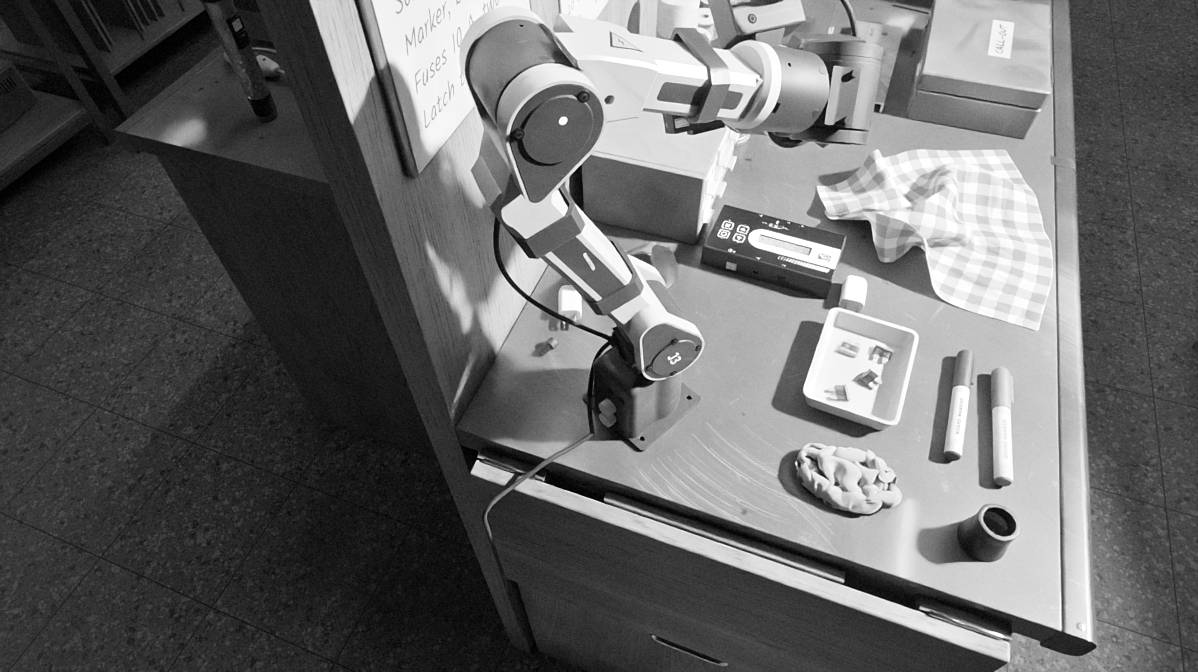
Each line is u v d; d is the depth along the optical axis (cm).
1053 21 119.3
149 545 158.2
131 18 251.3
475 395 77.4
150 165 242.8
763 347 79.9
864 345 79.1
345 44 43.5
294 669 141.0
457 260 65.5
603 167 86.1
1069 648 62.0
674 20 91.4
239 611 148.5
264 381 184.8
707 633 83.6
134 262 213.9
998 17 106.7
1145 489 157.3
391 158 51.3
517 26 43.1
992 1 109.6
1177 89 246.9
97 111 243.1
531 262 83.7
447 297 65.5
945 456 70.1
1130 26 272.7
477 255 69.2
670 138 86.7
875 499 66.1
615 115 44.4
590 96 40.5
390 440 169.5
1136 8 280.5
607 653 123.2
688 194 84.4
